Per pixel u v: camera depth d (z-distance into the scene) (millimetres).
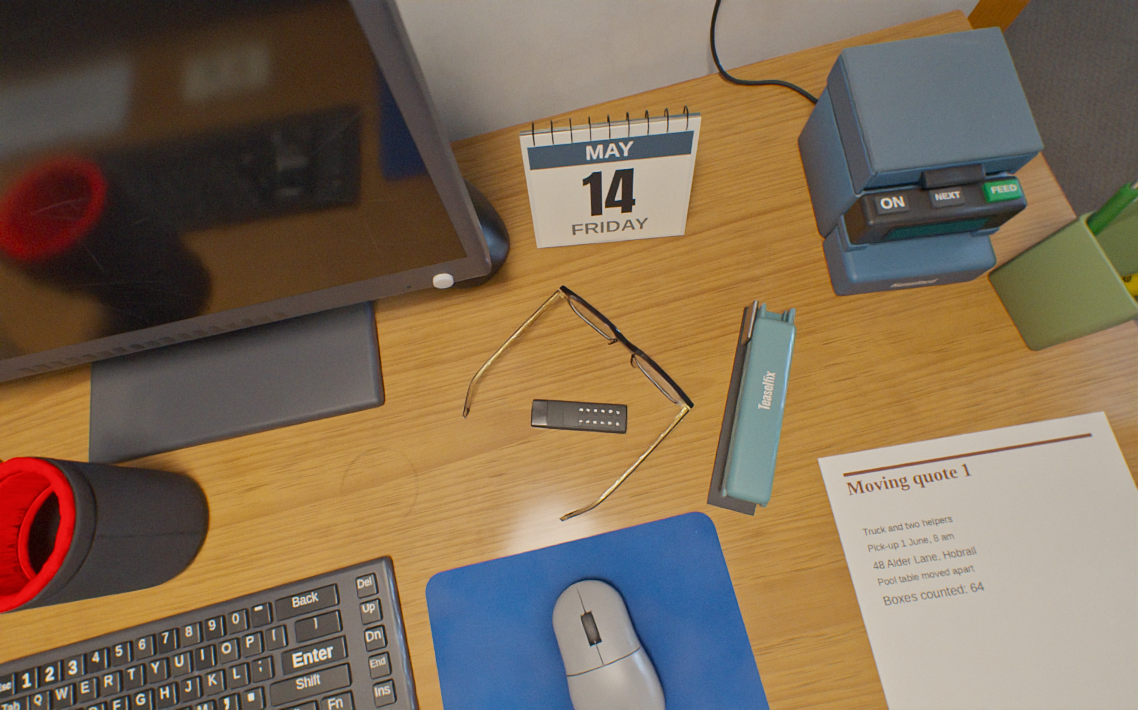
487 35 471
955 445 436
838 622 414
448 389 487
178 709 426
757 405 409
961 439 436
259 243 325
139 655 438
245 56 218
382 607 434
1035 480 424
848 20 549
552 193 456
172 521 429
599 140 415
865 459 439
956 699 394
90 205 274
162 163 258
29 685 440
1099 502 417
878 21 559
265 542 468
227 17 203
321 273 365
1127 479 419
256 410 481
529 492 458
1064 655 394
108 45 204
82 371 524
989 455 432
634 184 450
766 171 511
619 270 500
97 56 207
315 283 375
